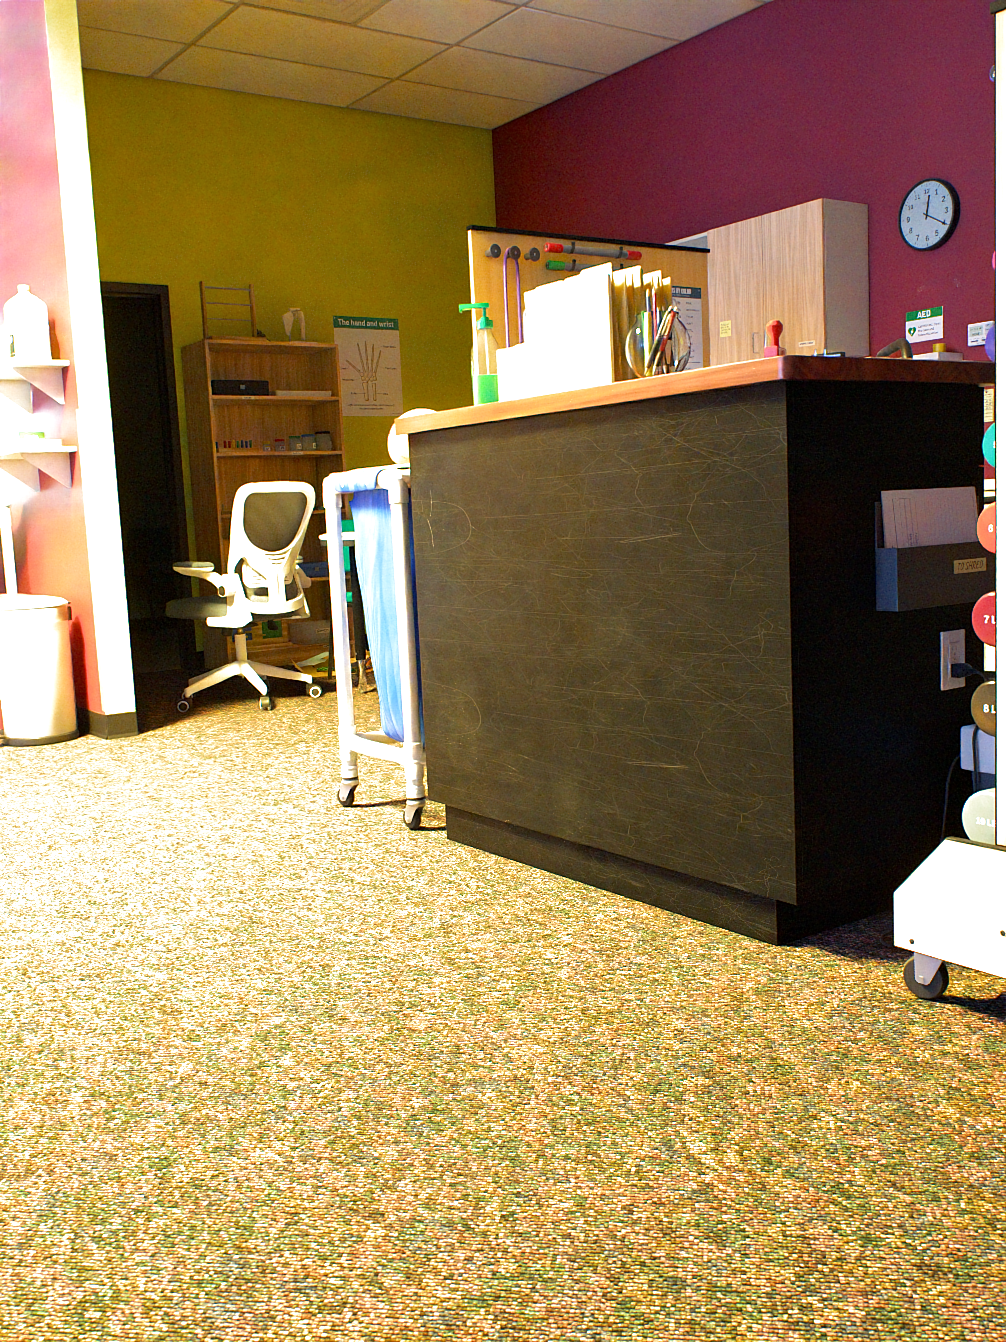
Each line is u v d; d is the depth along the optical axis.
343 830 3.531
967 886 2.012
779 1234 1.499
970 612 2.605
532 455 2.867
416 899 2.868
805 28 6.400
